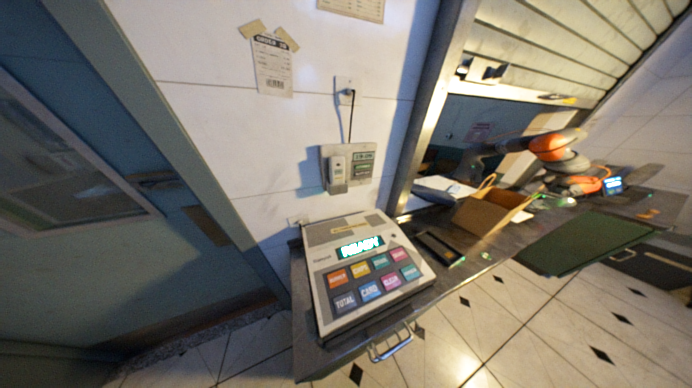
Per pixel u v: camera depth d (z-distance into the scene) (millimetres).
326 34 279
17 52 235
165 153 283
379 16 291
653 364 745
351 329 313
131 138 335
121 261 486
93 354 662
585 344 812
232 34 238
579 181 767
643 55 695
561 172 768
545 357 766
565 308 970
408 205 865
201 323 869
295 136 364
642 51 688
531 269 1212
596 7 433
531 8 366
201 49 235
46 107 270
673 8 575
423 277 385
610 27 505
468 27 308
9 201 343
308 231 482
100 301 542
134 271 524
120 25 199
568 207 900
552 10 383
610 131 1292
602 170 1210
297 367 306
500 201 738
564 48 476
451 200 920
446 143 2666
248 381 690
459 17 291
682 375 713
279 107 317
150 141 271
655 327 881
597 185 744
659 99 1101
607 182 891
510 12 342
